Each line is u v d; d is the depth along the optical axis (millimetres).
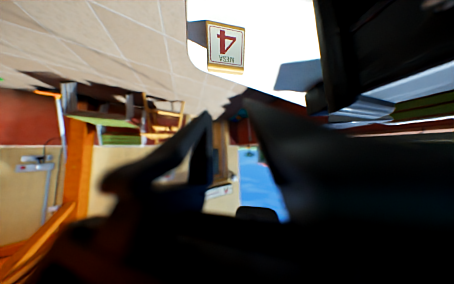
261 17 142
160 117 1669
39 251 849
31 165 1031
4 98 1016
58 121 1164
